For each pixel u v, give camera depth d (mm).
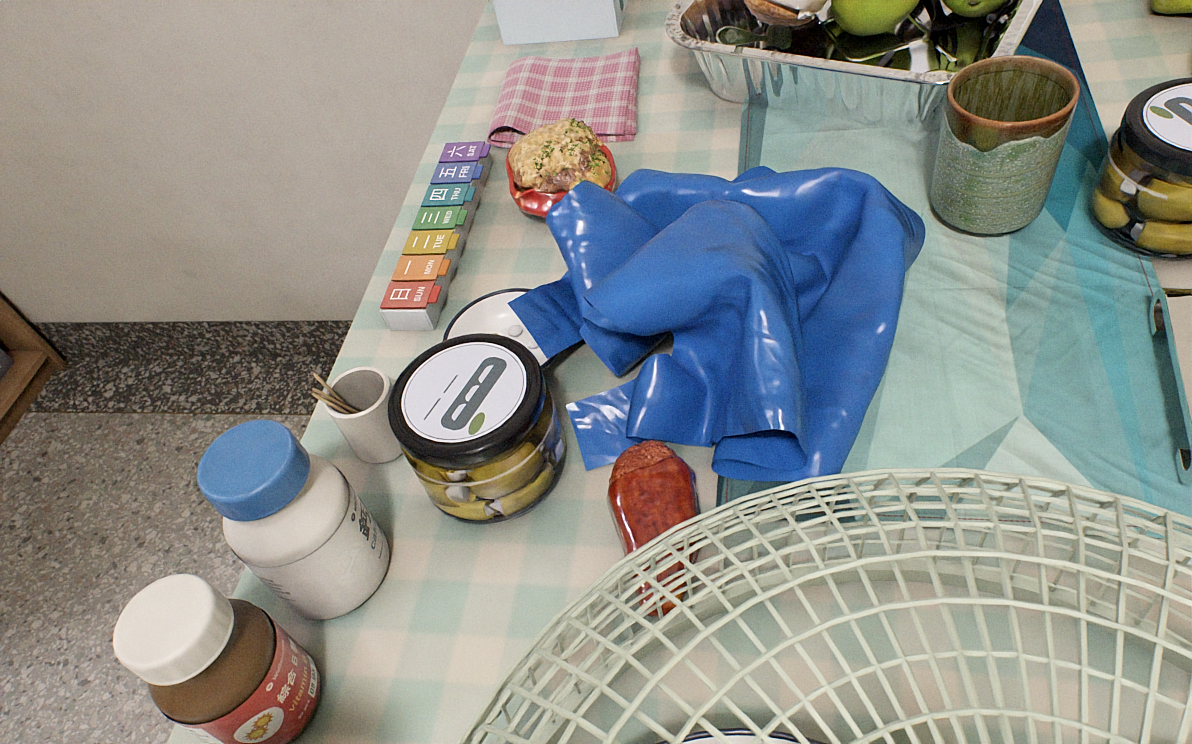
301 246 1474
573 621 311
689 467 460
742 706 416
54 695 1328
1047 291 547
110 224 1496
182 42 1199
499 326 594
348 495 450
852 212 556
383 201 1370
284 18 1149
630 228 557
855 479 333
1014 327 533
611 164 663
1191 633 383
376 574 478
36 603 1439
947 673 412
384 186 1346
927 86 616
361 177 1339
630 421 487
